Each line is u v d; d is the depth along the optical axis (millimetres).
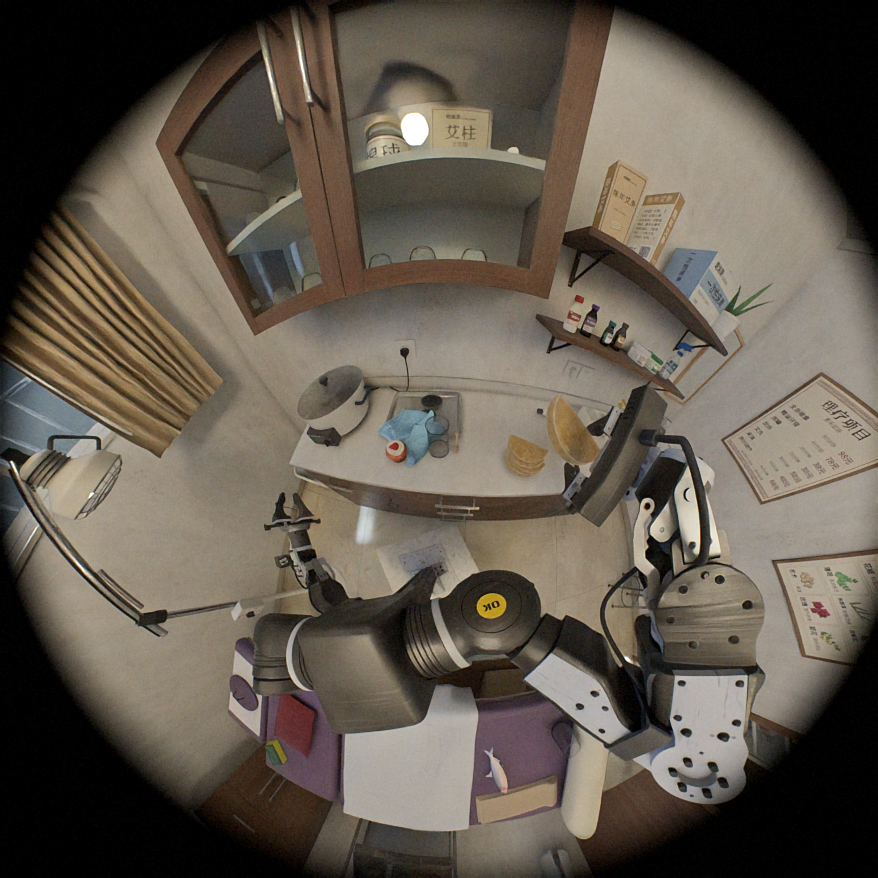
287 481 1059
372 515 1234
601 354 373
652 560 62
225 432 463
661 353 389
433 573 587
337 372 603
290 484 1095
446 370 749
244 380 563
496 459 614
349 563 969
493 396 799
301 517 291
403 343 627
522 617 90
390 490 671
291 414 1043
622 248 115
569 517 1230
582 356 577
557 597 819
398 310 510
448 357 691
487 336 594
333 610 108
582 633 64
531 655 61
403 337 612
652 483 74
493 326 555
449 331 589
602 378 639
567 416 242
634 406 86
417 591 180
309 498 1232
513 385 765
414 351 661
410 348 648
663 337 327
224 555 313
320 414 485
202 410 299
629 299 291
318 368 707
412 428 658
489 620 95
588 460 232
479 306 493
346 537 1094
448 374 767
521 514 985
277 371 673
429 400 727
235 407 526
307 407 493
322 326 515
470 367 727
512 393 806
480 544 1148
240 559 411
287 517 248
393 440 573
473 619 99
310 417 478
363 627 73
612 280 268
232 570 324
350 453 605
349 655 51
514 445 526
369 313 507
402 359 703
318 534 1057
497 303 474
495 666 425
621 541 998
